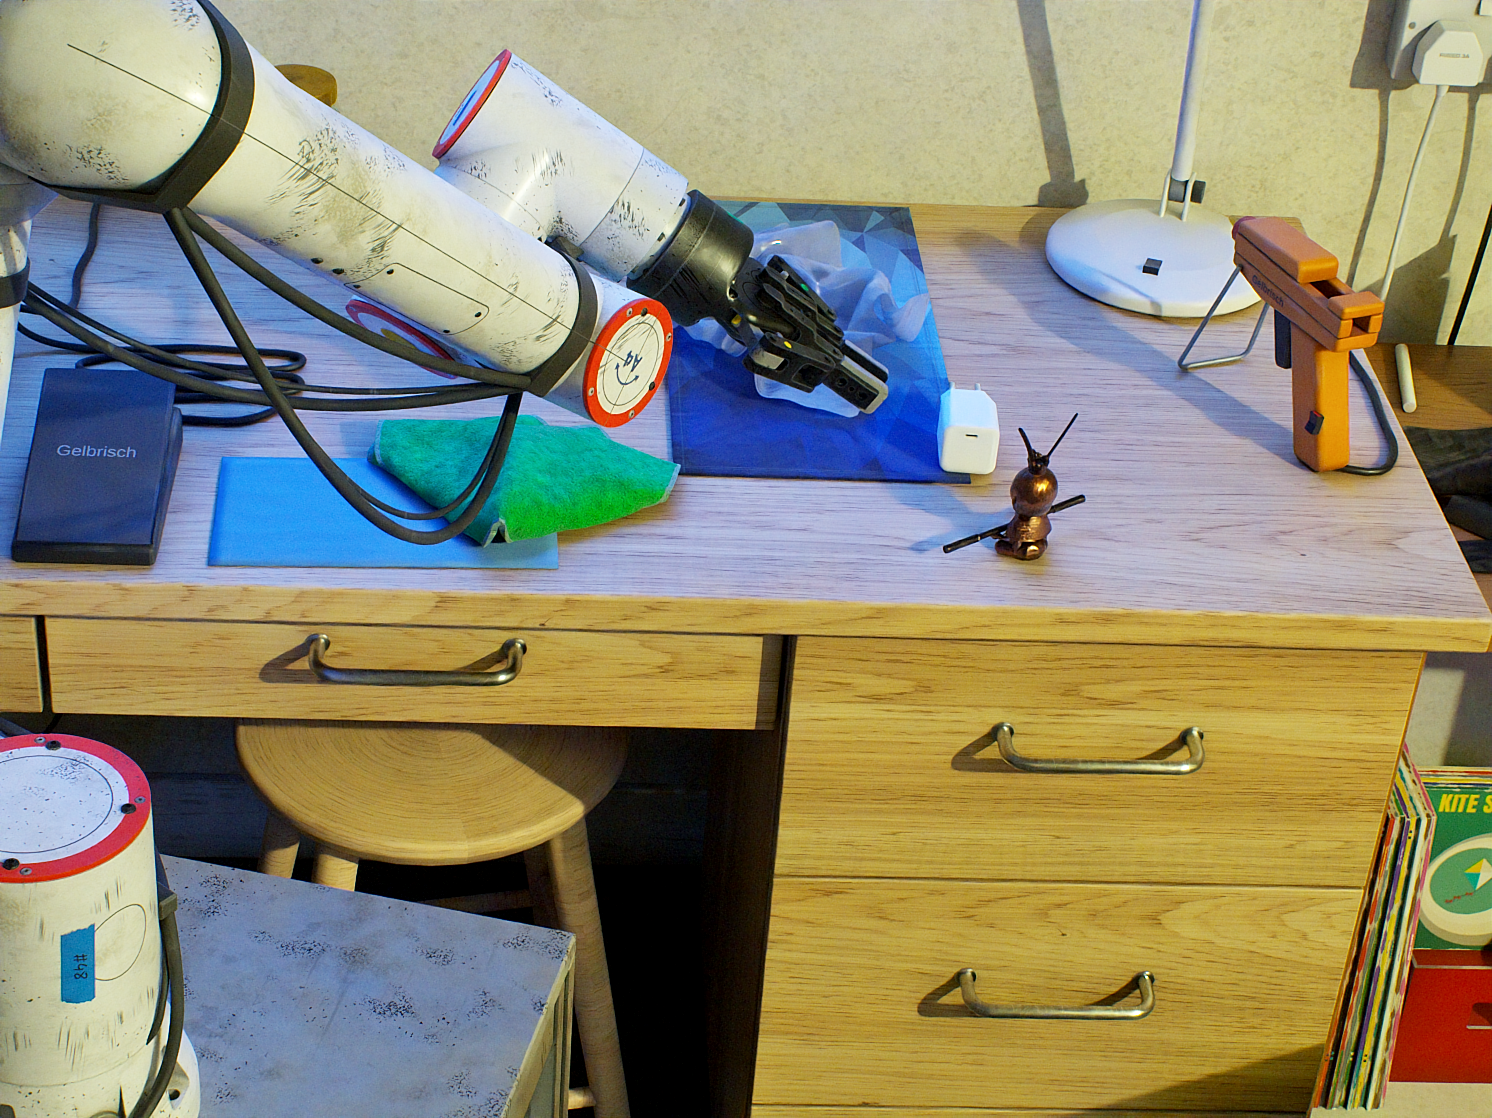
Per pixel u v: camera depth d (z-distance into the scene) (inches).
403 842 78.08
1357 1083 91.07
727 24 86.93
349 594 68.37
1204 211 87.41
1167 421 77.67
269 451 73.41
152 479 69.71
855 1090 79.85
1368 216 91.63
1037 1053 79.34
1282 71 88.61
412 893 103.06
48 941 54.08
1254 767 73.86
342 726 82.34
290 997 62.81
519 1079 61.20
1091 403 78.26
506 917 102.26
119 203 50.96
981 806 74.21
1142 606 69.81
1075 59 88.08
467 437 72.60
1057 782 73.86
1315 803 74.64
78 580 67.91
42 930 53.89
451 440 72.78
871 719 72.43
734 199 87.73
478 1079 61.00
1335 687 72.49
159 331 78.41
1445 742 101.67
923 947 76.91
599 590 68.91
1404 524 73.86
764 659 72.18
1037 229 87.28
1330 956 77.74
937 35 87.43
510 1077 61.12
